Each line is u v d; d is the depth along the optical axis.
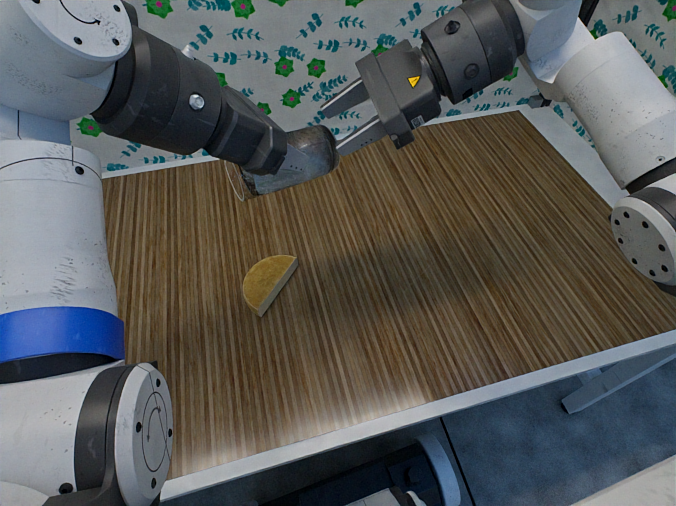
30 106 0.275
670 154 0.314
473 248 0.836
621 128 0.336
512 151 1.037
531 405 1.332
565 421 1.301
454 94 0.413
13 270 0.218
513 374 0.669
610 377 1.087
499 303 0.754
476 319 0.732
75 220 0.239
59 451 0.182
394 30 0.894
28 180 0.226
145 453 0.206
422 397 0.644
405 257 0.819
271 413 0.626
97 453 0.184
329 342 0.701
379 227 0.869
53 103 0.275
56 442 0.183
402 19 0.879
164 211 0.892
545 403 1.337
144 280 0.778
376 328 0.719
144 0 0.722
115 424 0.189
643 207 0.289
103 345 0.235
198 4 0.750
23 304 0.215
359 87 0.457
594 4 0.948
